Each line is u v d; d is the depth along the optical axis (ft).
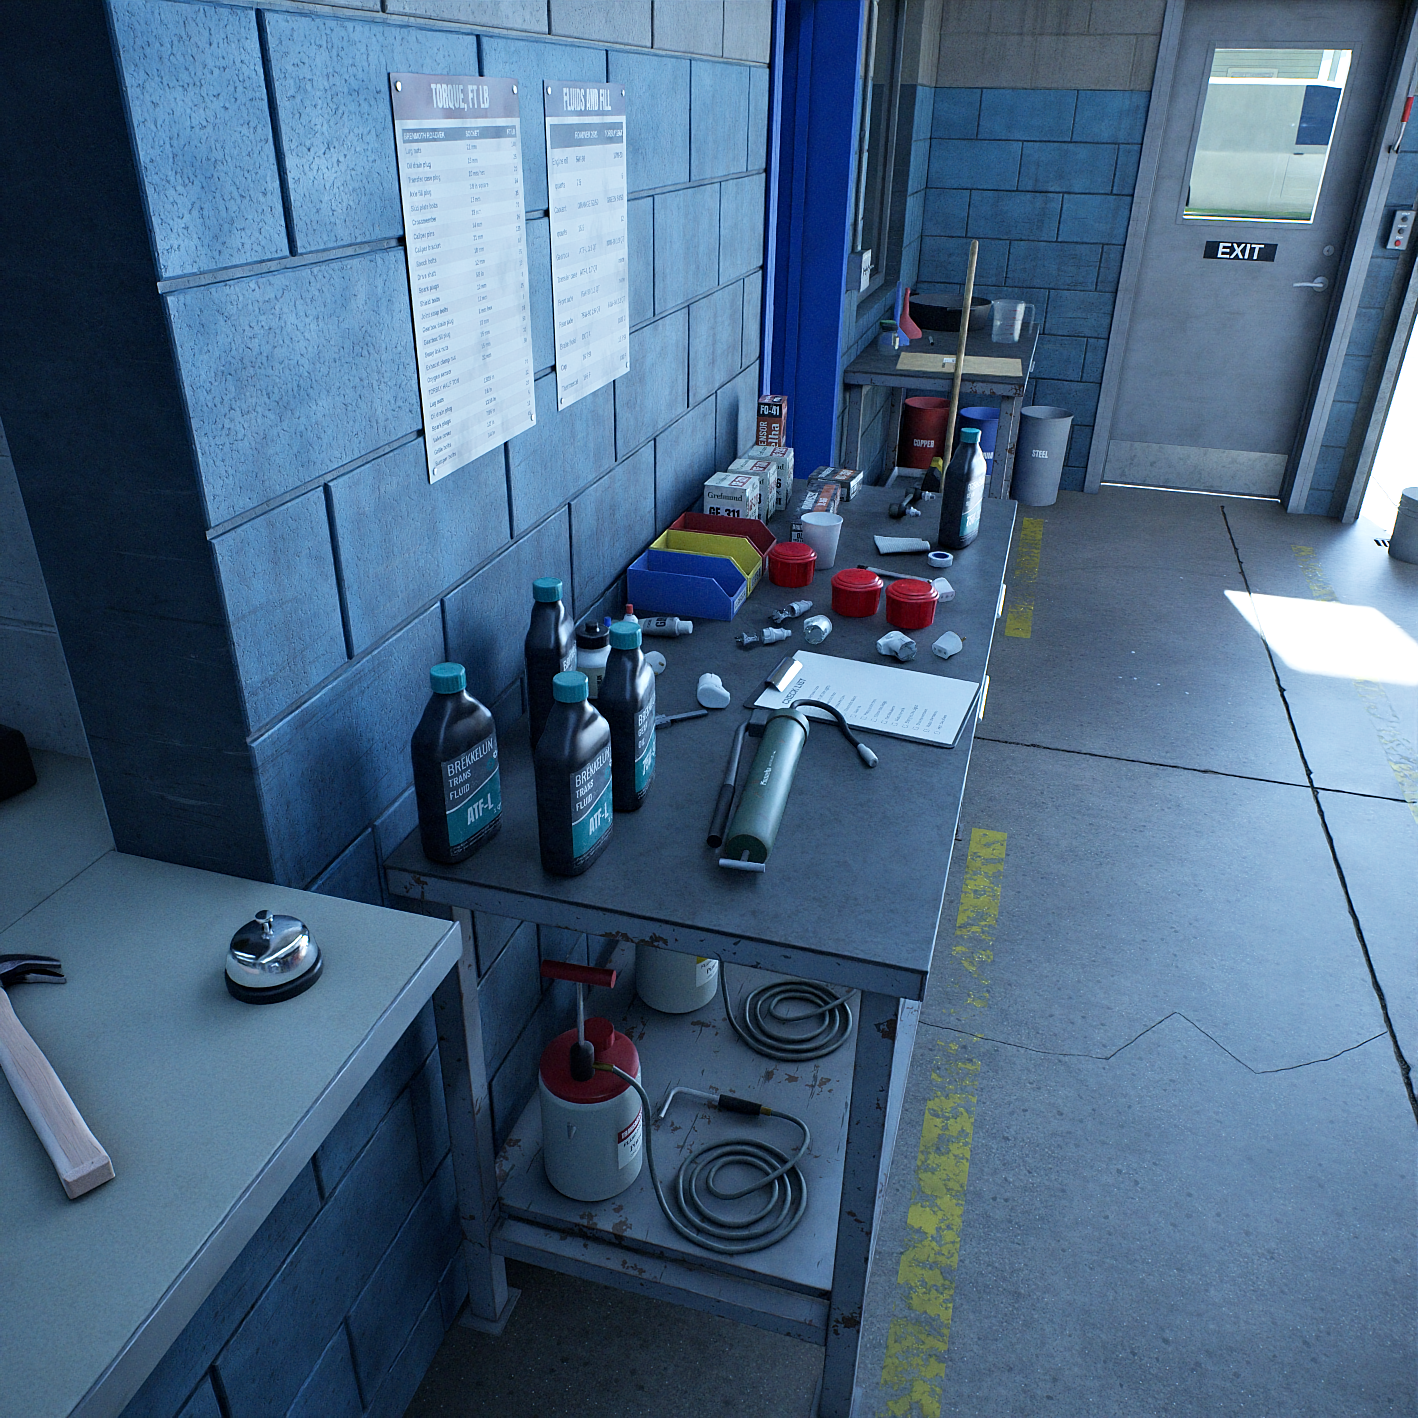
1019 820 10.106
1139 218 16.756
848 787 5.028
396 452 4.166
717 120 7.193
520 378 5.037
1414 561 16.010
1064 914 8.942
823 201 11.488
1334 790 10.664
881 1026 4.302
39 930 3.597
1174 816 10.208
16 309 3.124
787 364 12.257
